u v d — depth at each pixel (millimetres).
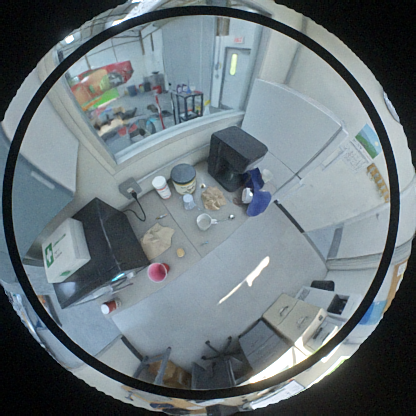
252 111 608
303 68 386
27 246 90
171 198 743
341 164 631
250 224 1591
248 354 547
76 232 304
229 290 1207
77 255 254
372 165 334
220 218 691
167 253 595
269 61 371
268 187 801
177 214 696
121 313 982
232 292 1195
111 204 606
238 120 760
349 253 887
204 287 1226
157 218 672
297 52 283
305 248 1407
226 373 332
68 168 168
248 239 1496
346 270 841
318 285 995
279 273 1273
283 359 305
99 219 375
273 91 415
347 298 427
